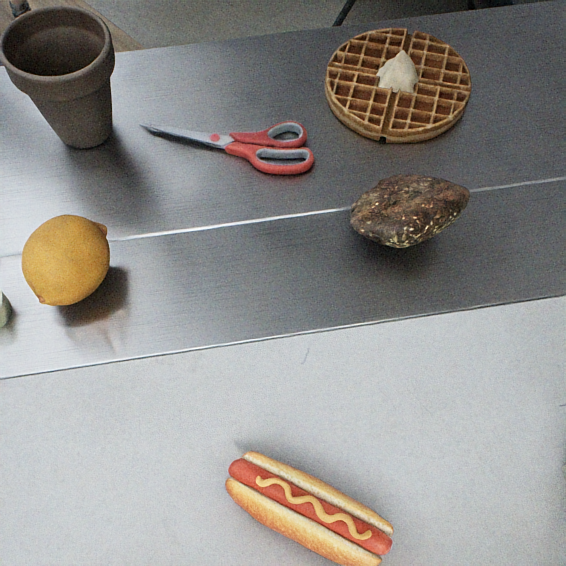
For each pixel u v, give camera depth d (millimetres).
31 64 576
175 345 538
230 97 649
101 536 475
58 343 539
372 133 618
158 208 595
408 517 480
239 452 501
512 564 466
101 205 596
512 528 476
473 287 559
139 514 482
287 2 2090
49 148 624
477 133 629
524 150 620
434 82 634
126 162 617
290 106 644
